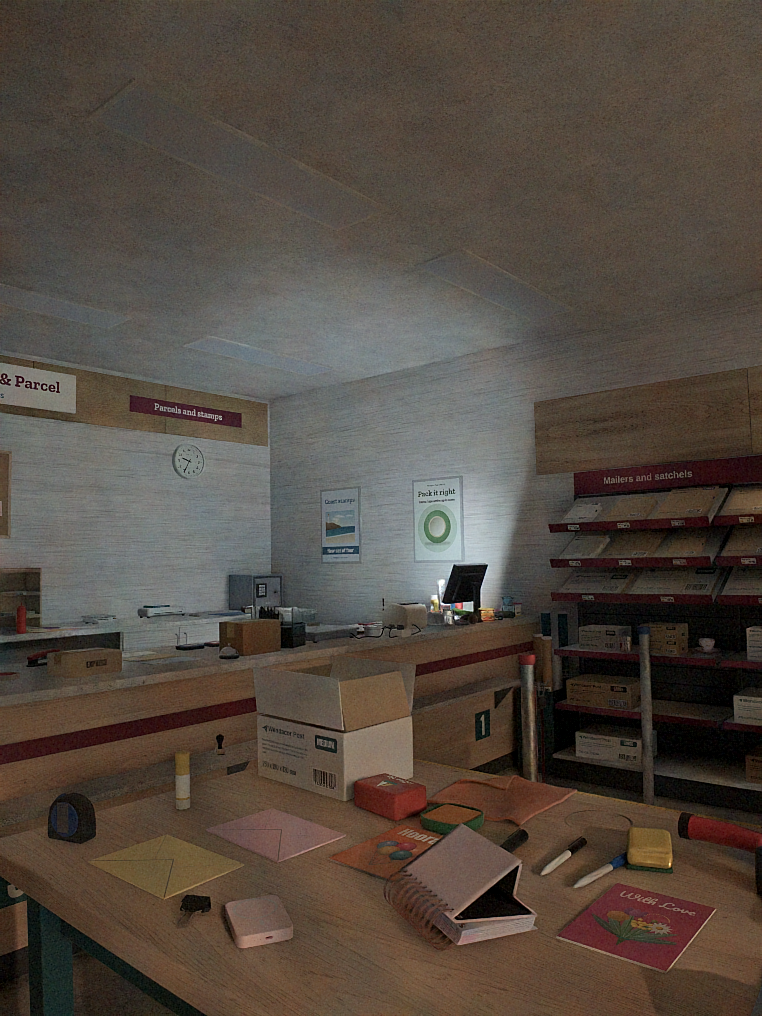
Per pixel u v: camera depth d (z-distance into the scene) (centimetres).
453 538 538.6
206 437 623.5
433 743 394.9
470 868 85.2
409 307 434.0
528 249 352.7
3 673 260.4
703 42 205.4
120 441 563.7
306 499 644.3
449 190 293.6
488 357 527.0
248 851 107.5
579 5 191.2
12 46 201.0
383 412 590.0
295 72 218.0
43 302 406.0
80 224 314.7
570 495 481.4
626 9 192.6
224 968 75.8
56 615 517.1
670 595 391.7
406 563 568.8
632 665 447.6
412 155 266.7
